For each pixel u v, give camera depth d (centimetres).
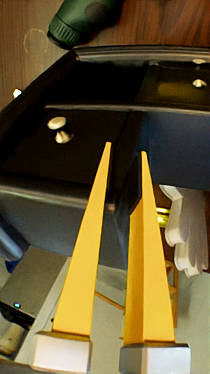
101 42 41.7
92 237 8.9
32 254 236.6
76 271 7.9
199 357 87.2
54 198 13.2
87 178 14.1
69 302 7.1
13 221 17.8
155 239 9.6
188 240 35.5
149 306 7.7
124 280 161.3
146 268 8.6
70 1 32.7
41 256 237.0
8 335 190.7
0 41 46.5
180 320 130.9
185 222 36.1
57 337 6.1
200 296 116.9
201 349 89.2
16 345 187.9
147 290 8.1
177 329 129.0
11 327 199.7
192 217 40.1
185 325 119.8
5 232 17.9
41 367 5.5
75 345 6.1
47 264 231.2
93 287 7.7
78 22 34.7
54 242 18.4
